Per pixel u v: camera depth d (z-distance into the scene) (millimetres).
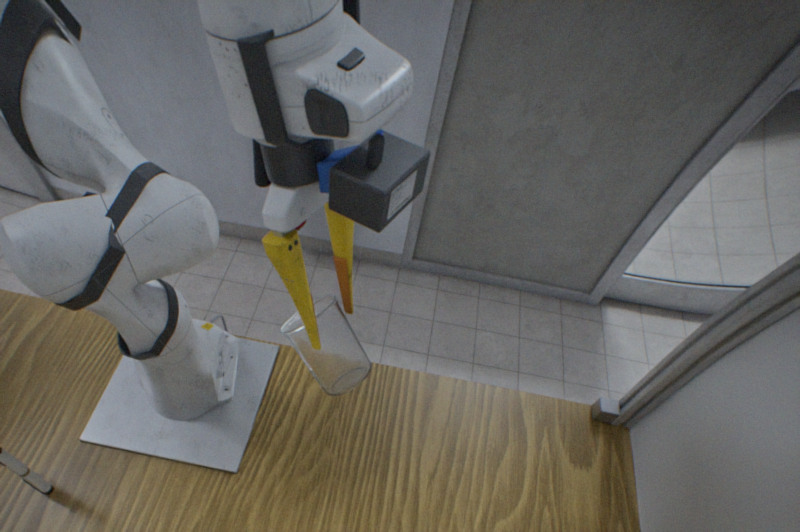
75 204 534
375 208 312
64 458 813
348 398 909
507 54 1481
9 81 518
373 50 291
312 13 269
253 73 277
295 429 869
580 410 930
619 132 1600
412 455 859
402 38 1474
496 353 2017
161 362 726
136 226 544
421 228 2041
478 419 905
